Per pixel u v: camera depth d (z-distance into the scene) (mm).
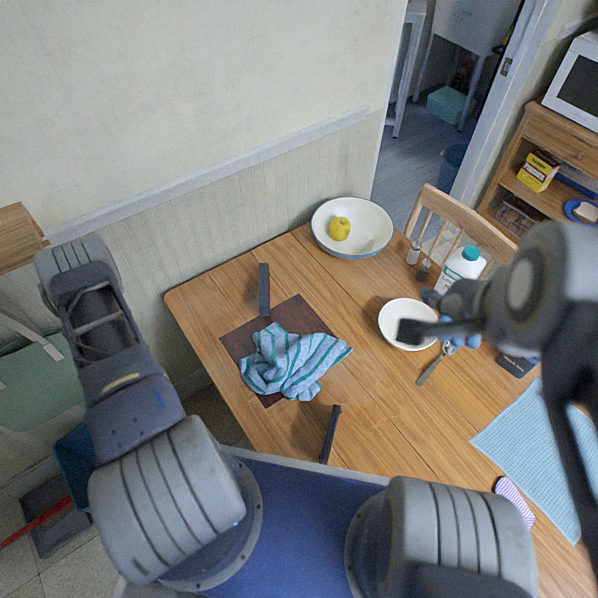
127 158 916
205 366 1106
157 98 864
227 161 1067
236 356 1122
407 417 1028
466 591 280
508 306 230
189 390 1801
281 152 1163
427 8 2786
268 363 1054
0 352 1020
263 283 1191
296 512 526
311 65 1032
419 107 3263
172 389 447
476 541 332
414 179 2739
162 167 983
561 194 2013
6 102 716
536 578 319
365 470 954
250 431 1005
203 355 1125
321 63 1046
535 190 2020
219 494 362
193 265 1284
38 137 783
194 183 1058
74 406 1422
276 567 491
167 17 771
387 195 2642
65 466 1403
